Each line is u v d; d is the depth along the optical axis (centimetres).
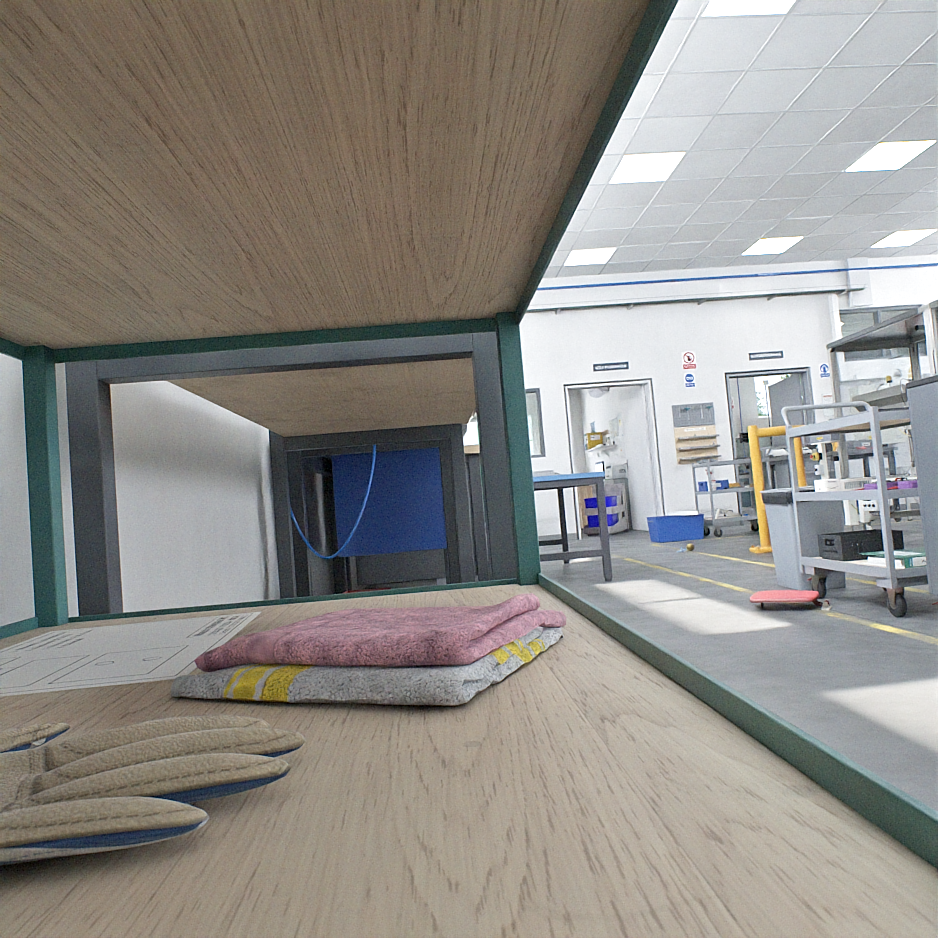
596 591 445.2
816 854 17.7
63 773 24.8
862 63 518.5
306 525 221.6
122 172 41.6
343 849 20.2
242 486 187.4
